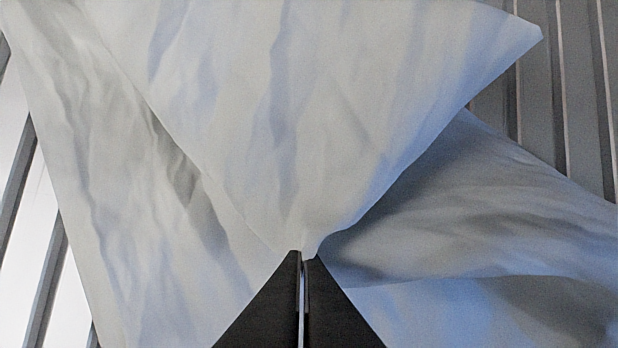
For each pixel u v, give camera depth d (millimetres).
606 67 298
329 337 113
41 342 233
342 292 145
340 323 122
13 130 251
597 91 302
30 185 243
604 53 301
